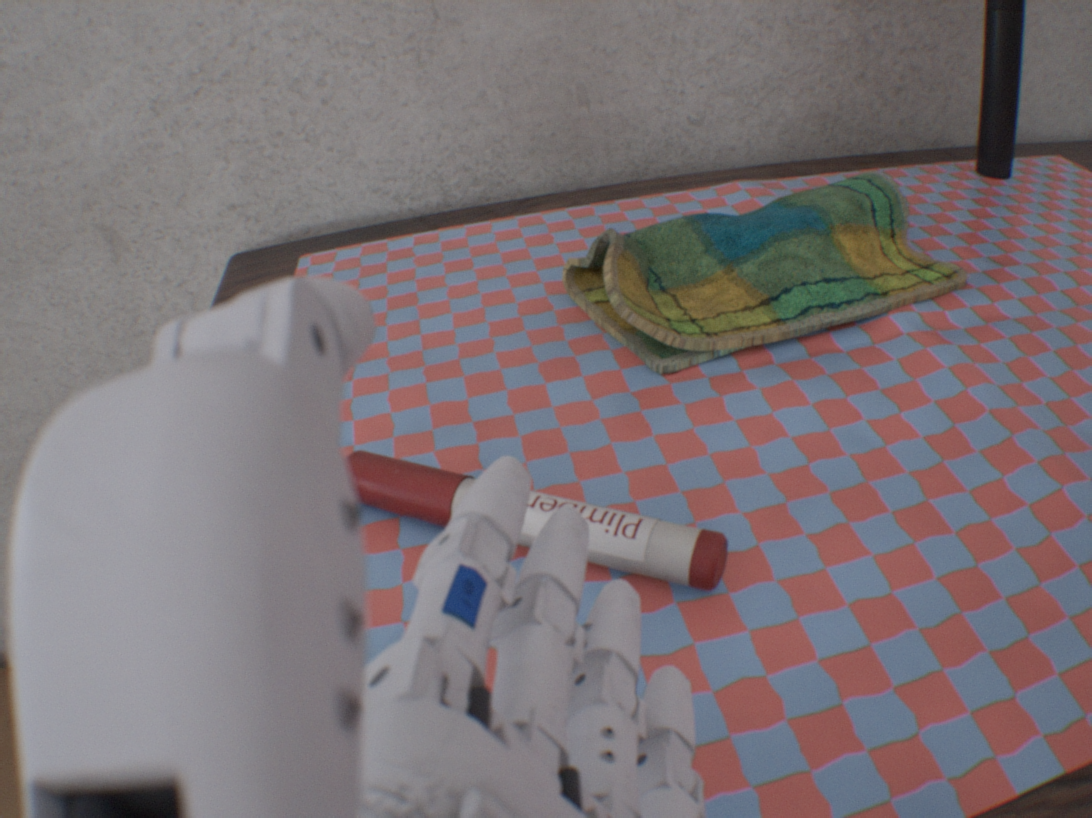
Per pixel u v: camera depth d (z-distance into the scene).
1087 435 0.259
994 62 0.435
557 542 0.176
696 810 0.145
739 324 0.329
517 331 0.362
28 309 0.509
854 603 0.216
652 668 0.207
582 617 0.224
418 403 0.320
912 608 0.210
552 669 0.138
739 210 0.453
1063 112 0.569
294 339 0.066
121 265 0.509
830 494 0.254
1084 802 0.151
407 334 0.371
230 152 0.485
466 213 0.494
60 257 0.495
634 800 0.128
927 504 0.244
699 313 0.341
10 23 0.403
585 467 0.279
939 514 0.239
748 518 0.250
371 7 0.454
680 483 0.267
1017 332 0.317
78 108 0.445
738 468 0.270
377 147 0.504
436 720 0.092
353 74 0.475
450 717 0.093
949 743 0.173
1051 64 0.543
